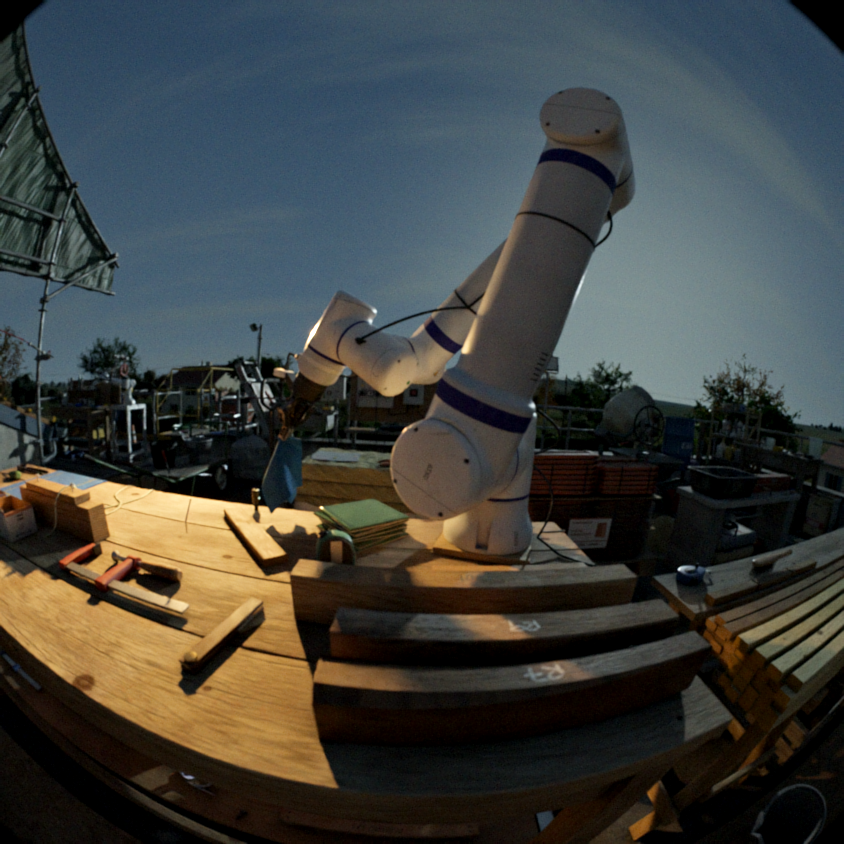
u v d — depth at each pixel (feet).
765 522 6.483
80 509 1.638
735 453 11.758
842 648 0.727
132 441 15.903
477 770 0.715
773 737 1.082
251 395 14.628
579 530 6.479
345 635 1.067
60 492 1.639
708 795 0.984
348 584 1.414
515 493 2.209
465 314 2.207
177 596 1.428
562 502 6.485
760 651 1.160
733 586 2.344
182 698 0.822
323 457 6.975
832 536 2.832
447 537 2.383
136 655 0.939
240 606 1.409
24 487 1.642
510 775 0.683
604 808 0.750
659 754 0.624
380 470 6.445
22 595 0.893
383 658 1.077
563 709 0.813
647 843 1.052
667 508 11.189
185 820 0.816
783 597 1.708
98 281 9.137
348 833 1.360
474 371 1.618
